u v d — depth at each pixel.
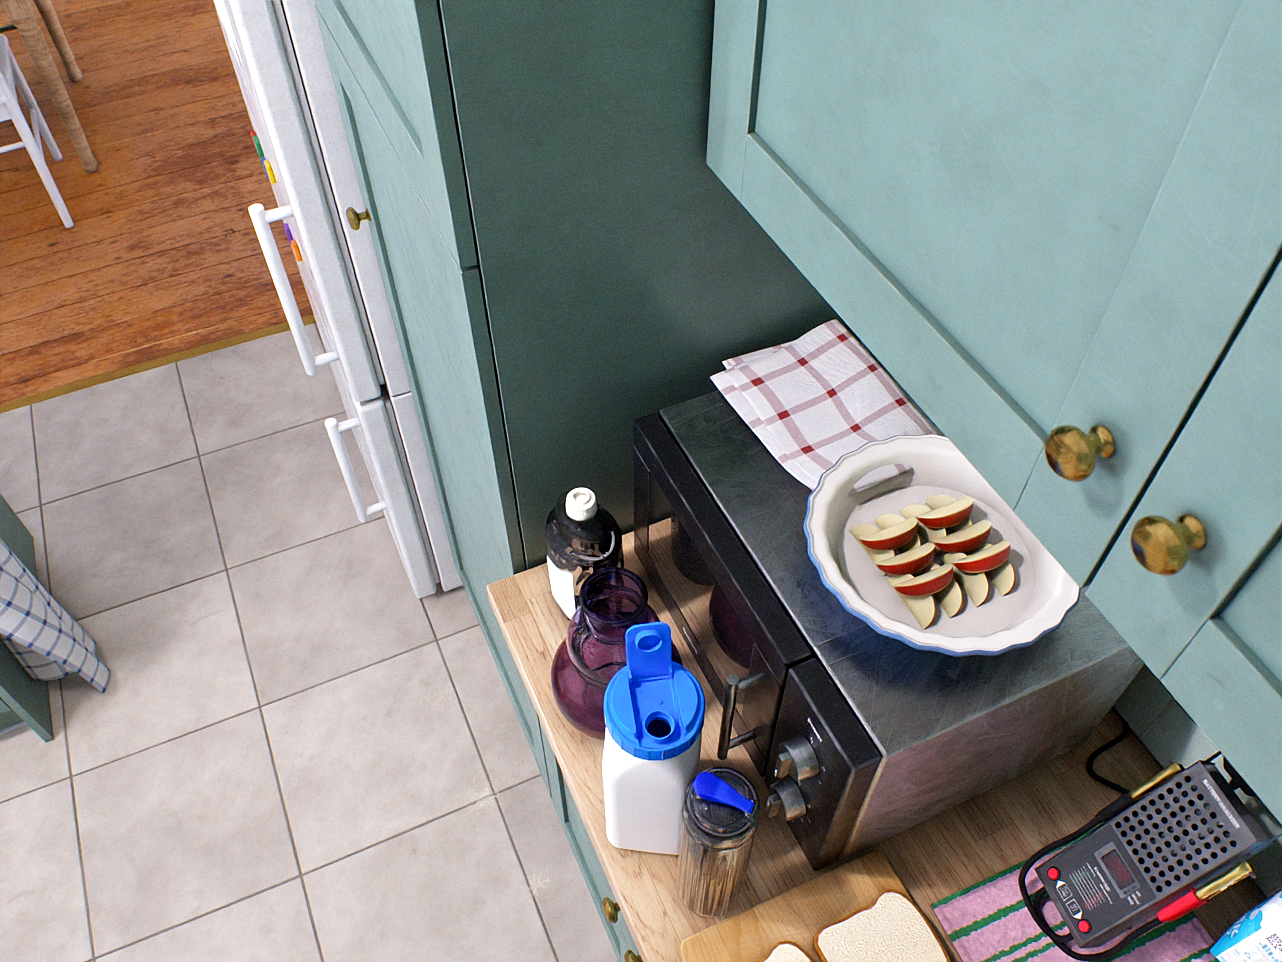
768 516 1.044
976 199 0.642
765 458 1.094
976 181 0.636
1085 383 0.594
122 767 2.138
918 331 0.734
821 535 0.974
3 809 2.080
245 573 2.448
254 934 1.921
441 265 1.047
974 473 1.039
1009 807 1.124
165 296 3.100
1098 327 0.581
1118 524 0.607
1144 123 0.504
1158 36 0.479
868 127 0.723
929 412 0.755
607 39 0.846
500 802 2.078
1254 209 0.454
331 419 1.907
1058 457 0.587
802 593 0.984
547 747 1.670
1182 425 0.541
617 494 1.309
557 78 0.853
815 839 1.026
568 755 1.170
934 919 1.050
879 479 1.035
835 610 0.971
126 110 3.785
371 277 1.657
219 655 2.306
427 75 0.806
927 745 0.901
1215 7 0.447
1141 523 0.548
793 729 0.977
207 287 3.124
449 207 0.901
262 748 2.162
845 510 1.029
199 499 2.595
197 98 3.827
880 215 0.745
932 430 1.092
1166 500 0.564
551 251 0.980
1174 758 1.121
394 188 1.233
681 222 1.022
